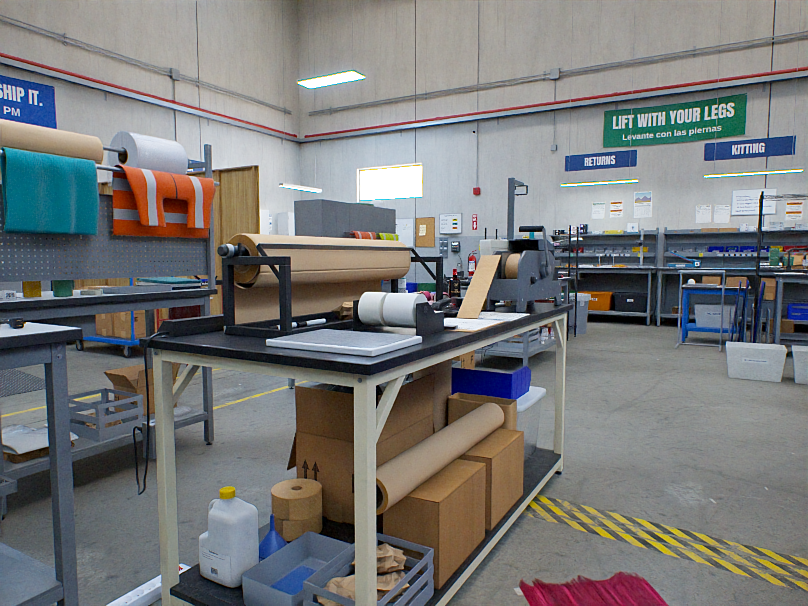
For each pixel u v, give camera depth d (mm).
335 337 1505
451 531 1733
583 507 2473
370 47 11935
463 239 11187
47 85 8236
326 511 2127
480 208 10961
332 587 1477
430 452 1802
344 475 2073
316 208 7267
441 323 1765
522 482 2334
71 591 1574
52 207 2376
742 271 8240
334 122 12536
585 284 10071
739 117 8715
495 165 10747
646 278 9560
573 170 10030
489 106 10722
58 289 2585
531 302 2789
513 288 2349
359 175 12396
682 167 9169
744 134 8711
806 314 8213
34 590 1519
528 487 2418
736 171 8254
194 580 1723
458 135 11081
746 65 8634
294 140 12789
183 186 2905
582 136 9914
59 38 8330
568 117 10009
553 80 10093
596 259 9939
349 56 12214
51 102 8297
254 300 1868
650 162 9400
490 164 10795
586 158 9905
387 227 8618
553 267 2637
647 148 9407
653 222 9443
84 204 2489
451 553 1741
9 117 7823
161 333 1628
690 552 2096
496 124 10679
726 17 8719
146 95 9477
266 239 1735
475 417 2159
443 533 1684
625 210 9648
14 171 2237
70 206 2417
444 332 1750
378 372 1263
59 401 1524
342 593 1449
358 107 12145
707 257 9077
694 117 9019
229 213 6633
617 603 1772
